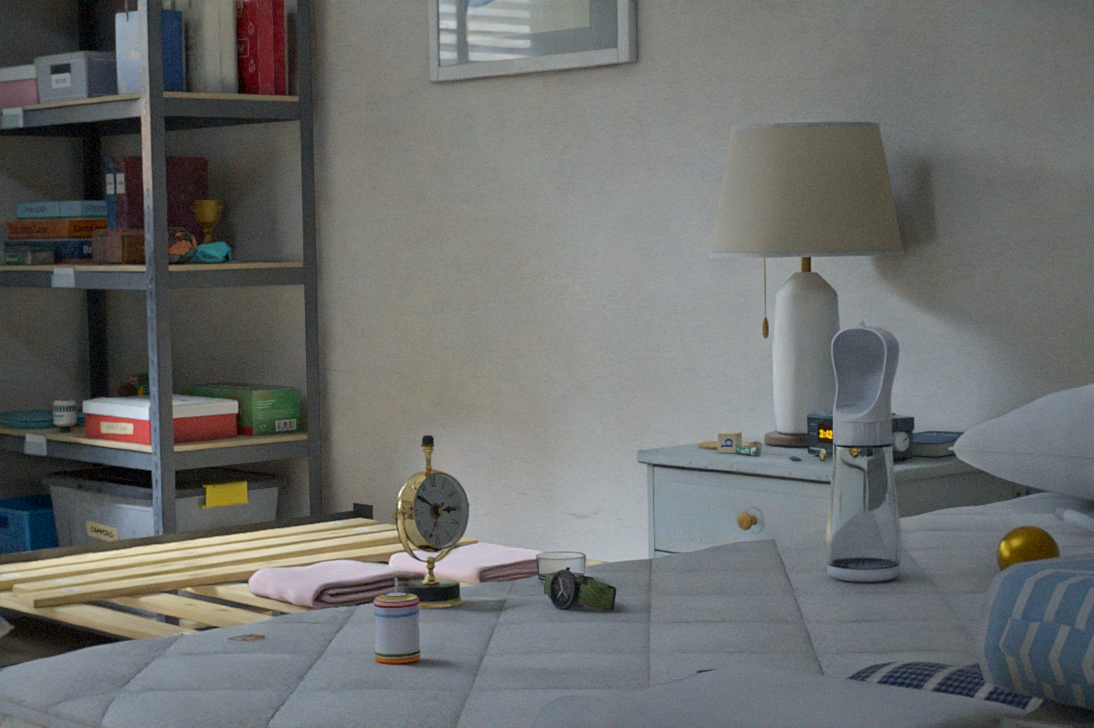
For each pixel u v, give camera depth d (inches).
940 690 63.96
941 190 144.38
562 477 174.44
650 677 72.42
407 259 187.88
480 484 182.24
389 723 65.94
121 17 190.47
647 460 142.09
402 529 84.45
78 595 147.39
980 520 107.85
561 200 172.59
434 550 85.08
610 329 169.21
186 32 191.71
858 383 91.32
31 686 73.57
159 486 185.29
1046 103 137.77
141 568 157.57
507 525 179.92
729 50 158.01
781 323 143.32
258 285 191.23
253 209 205.07
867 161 139.75
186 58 191.97
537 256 175.14
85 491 194.64
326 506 199.04
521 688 70.99
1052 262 138.13
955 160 143.37
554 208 173.27
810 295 142.27
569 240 172.16
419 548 84.95
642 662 74.80
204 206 199.69
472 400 182.38
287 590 145.30
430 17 182.03
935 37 144.01
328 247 196.45
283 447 193.72
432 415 186.55
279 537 174.15
